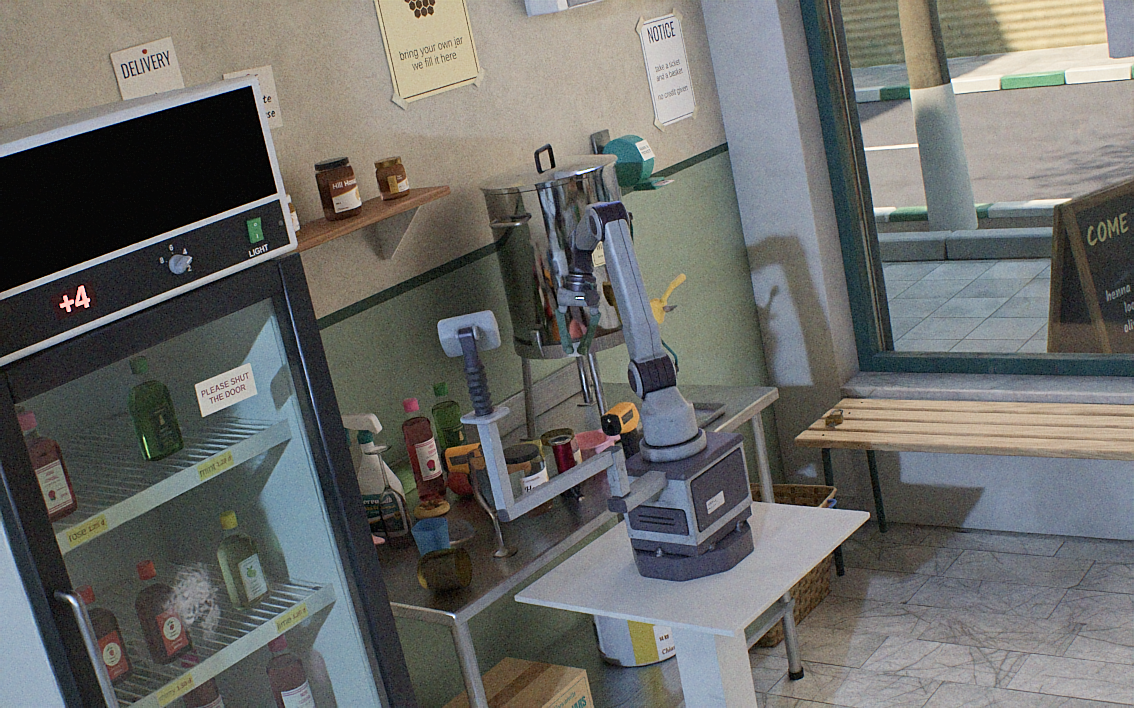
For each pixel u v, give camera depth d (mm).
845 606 4022
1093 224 4536
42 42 2589
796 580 2590
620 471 2530
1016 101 11810
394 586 2822
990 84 12579
